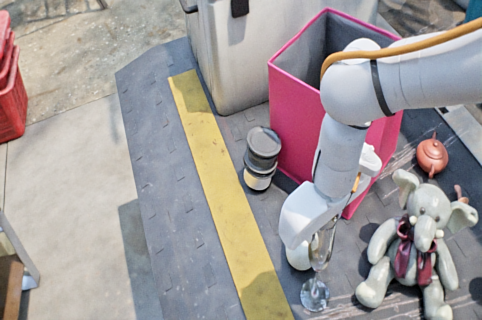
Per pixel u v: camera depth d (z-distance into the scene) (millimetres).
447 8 1625
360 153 626
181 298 1007
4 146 2449
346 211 1051
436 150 1097
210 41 1177
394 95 486
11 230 1676
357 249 1015
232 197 1130
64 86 2750
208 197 1135
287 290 967
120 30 3100
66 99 2665
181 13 3169
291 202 690
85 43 3039
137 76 1521
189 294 1005
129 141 1357
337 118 552
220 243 1056
